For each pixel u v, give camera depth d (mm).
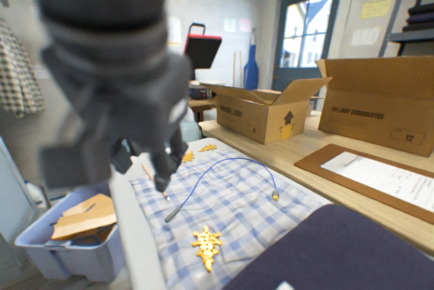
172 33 2121
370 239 215
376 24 1739
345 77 595
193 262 249
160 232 294
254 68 2941
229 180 426
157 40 95
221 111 783
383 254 200
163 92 108
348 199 363
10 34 1376
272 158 523
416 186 393
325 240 215
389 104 552
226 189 395
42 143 1806
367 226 233
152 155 164
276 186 402
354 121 634
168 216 315
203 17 2255
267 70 2874
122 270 1116
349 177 426
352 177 426
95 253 931
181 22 2136
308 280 176
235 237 285
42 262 999
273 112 576
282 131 633
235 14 2475
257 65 2984
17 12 1450
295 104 620
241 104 660
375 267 187
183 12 2112
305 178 431
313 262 193
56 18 79
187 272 237
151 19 90
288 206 346
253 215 326
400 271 186
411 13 1296
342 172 446
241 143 625
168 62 115
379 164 480
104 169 96
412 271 188
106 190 1487
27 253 969
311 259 196
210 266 241
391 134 565
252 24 2673
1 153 1193
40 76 1640
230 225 306
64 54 91
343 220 242
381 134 585
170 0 2001
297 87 521
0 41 1111
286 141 638
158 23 102
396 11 1316
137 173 459
